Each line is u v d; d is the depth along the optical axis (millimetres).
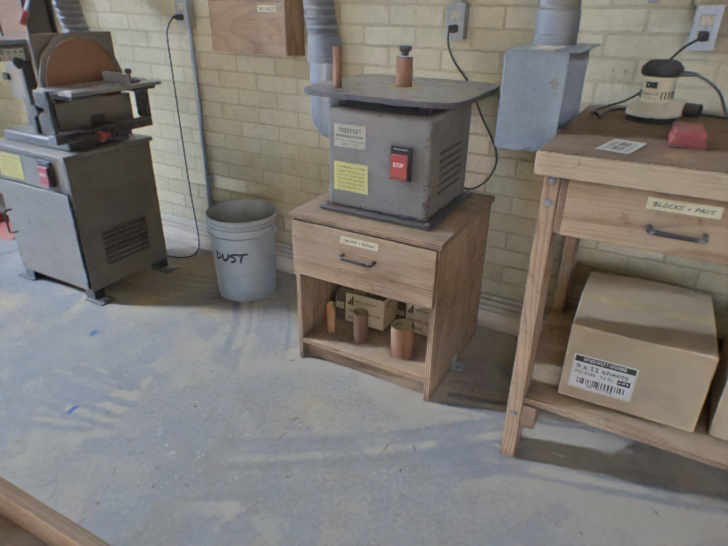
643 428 1403
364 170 1675
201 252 2816
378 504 1436
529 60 1320
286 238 2581
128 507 1422
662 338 1373
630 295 1571
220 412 1742
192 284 2504
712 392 1517
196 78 2465
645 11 1593
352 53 2073
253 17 2083
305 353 2007
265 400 1796
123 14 2549
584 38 1689
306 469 1538
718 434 1375
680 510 1437
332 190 1762
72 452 1588
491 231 2069
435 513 1414
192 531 1360
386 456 1584
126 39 2598
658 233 1123
